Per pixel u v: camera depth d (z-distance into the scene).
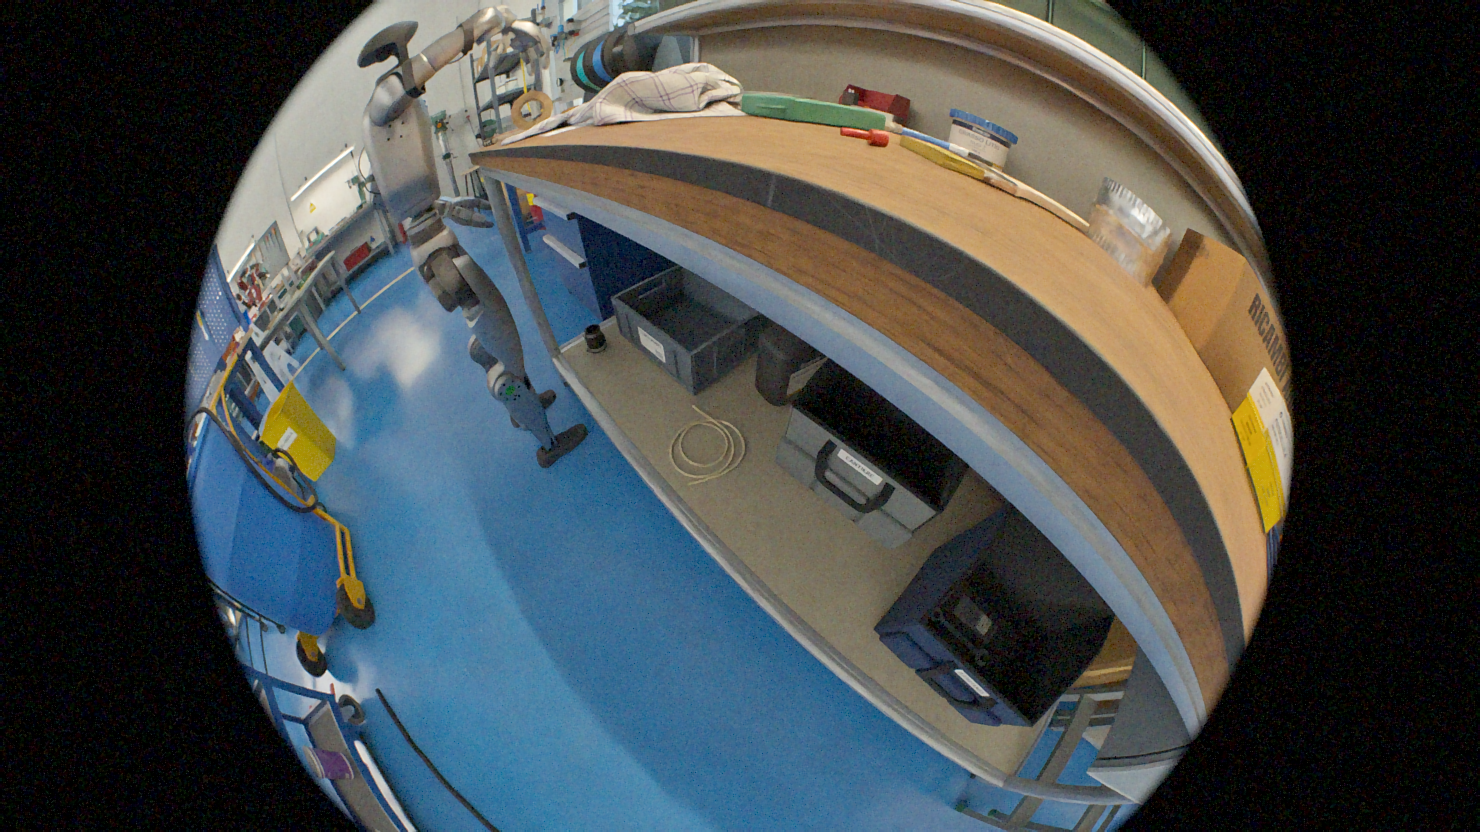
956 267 0.061
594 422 1.111
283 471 0.459
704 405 0.968
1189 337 0.116
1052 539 0.090
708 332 1.131
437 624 0.641
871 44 0.371
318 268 0.910
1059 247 0.091
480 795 0.327
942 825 0.334
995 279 0.055
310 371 1.282
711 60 0.627
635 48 0.598
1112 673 0.338
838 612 0.651
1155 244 0.106
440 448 1.004
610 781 0.477
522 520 0.887
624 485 0.983
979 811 0.328
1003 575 0.551
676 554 0.871
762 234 0.101
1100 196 0.145
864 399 0.807
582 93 1.144
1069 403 0.055
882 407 0.779
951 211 0.078
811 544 0.745
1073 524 0.080
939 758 0.499
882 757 0.532
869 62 0.411
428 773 0.294
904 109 0.410
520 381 0.746
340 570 0.522
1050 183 0.335
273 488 0.296
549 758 0.486
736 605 0.798
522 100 0.412
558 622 0.728
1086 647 0.316
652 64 0.682
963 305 0.065
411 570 0.718
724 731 0.598
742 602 0.803
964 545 0.550
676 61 0.690
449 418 1.089
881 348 0.121
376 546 0.726
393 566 0.705
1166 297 0.174
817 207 0.078
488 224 0.711
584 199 0.230
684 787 0.492
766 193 0.086
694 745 0.570
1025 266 0.061
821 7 0.310
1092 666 0.410
